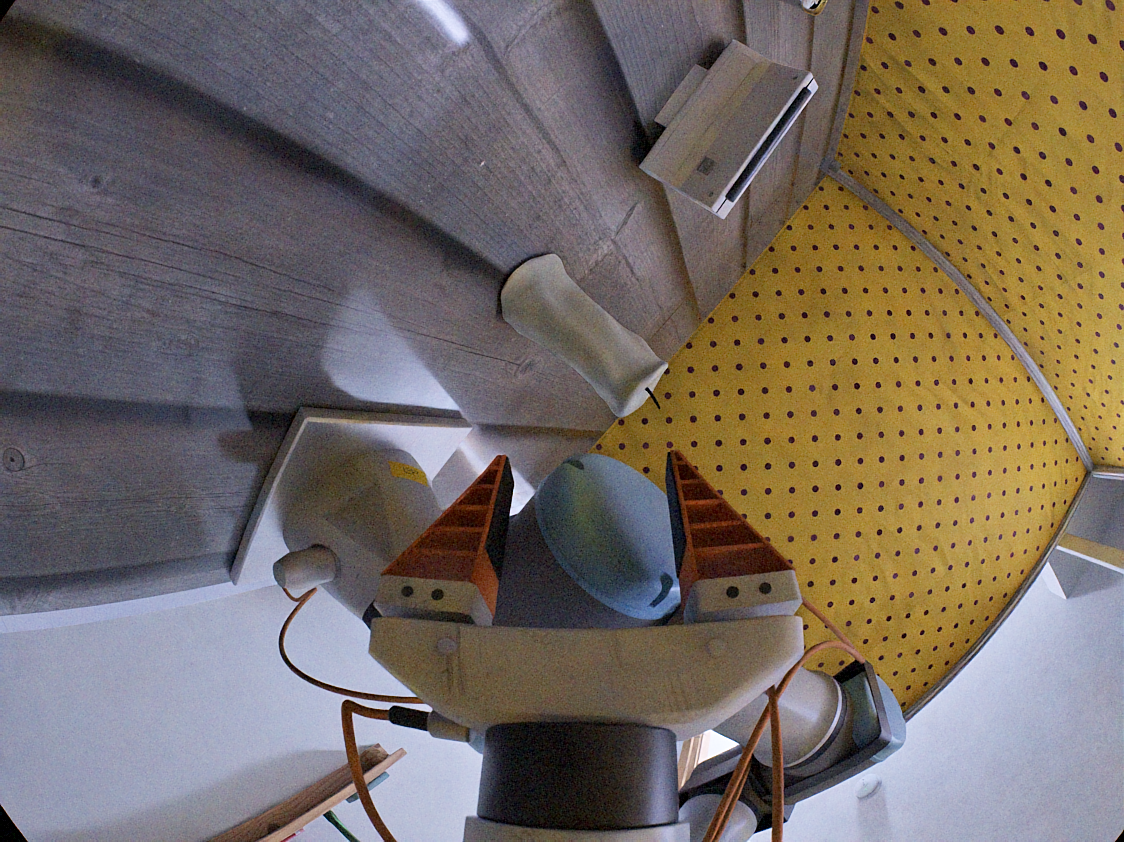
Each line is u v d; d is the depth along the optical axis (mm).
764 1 198
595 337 264
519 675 106
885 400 649
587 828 66
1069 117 132
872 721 176
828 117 467
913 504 616
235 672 701
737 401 747
